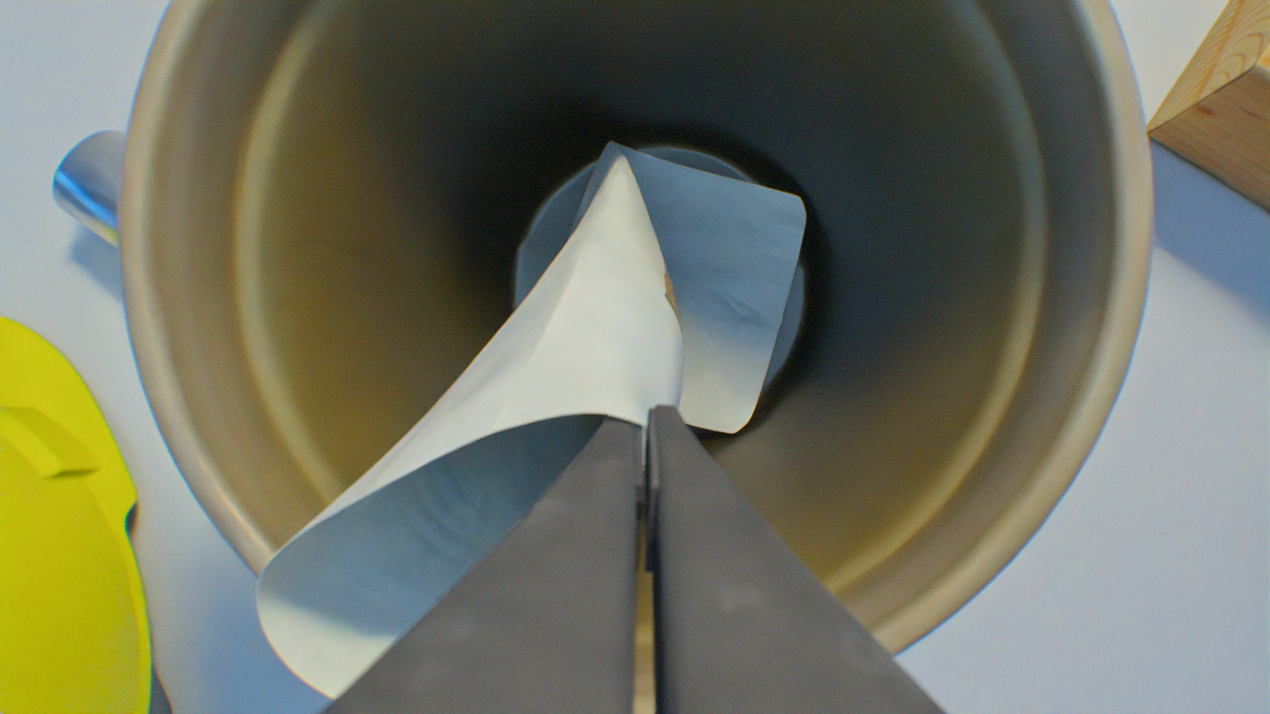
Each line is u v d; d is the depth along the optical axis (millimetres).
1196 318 426
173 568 457
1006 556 223
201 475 235
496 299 426
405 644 94
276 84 275
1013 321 266
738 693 90
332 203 311
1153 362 428
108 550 417
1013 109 264
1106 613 429
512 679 90
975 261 292
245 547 234
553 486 133
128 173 237
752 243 421
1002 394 263
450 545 253
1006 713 431
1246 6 395
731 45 353
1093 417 222
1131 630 428
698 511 127
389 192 339
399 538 239
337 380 304
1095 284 231
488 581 106
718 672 93
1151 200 222
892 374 332
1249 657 424
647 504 144
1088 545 429
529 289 437
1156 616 427
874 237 363
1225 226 426
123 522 431
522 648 94
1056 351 243
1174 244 427
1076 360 232
